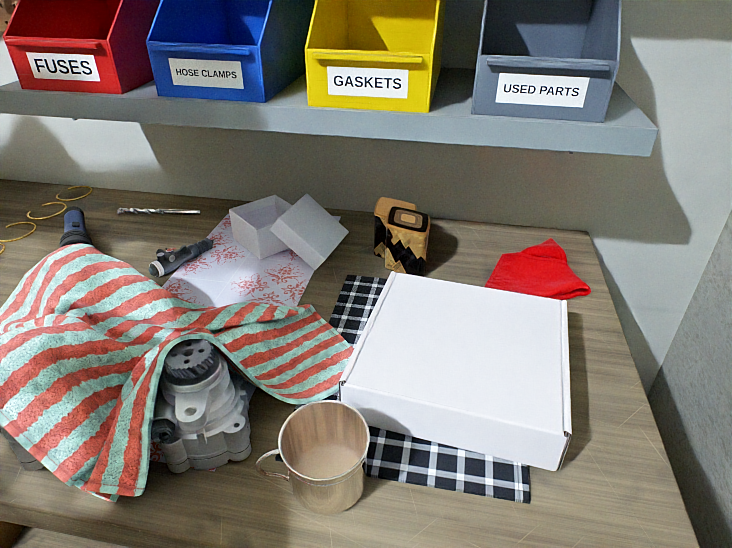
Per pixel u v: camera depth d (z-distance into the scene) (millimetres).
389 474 470
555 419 457
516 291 688
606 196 827
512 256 775
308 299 699
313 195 927
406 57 532
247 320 607
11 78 911
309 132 600
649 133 530
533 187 842
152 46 580
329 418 467
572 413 535
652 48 702
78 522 444
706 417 808
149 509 445
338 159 879
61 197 964
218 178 945
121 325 584
